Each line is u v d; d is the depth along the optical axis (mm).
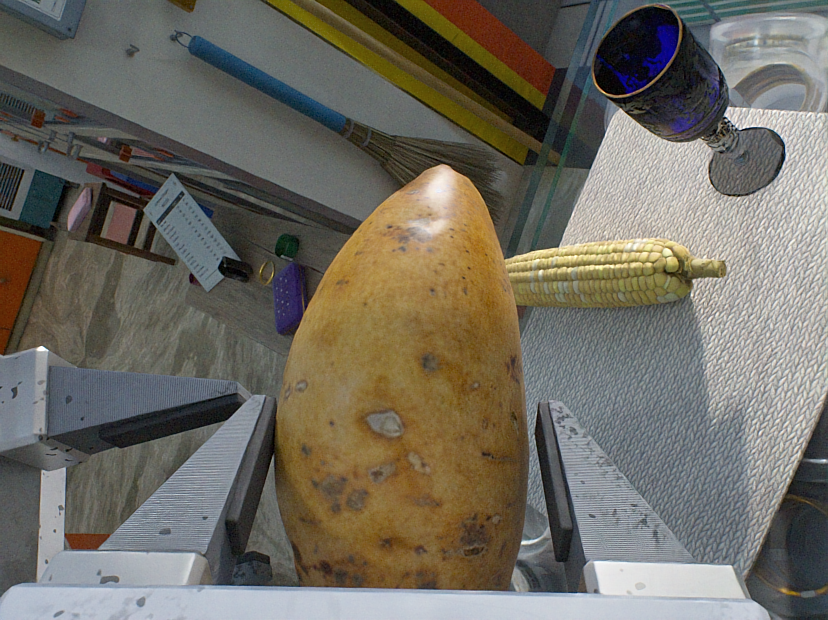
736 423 416
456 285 125
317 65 1455
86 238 3251
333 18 1393
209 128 1337
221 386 147
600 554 103
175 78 1277
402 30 1525
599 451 123
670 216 481
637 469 454
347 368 119
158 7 1234
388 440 118
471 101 1626
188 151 1320
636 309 483
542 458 131
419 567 119
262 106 1396
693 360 444
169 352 3337
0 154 3657
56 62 1152
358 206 1598
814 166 420
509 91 1787
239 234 1991
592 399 490
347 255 134
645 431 456
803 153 427
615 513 110
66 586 77
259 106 1392
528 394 532
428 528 119
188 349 3195
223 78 1334
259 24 1357
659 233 484
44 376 150
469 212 139
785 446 394
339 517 118
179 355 3249
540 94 1920
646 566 98
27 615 74
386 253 128
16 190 5407
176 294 3446
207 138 1339
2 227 5070
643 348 472
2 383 149
